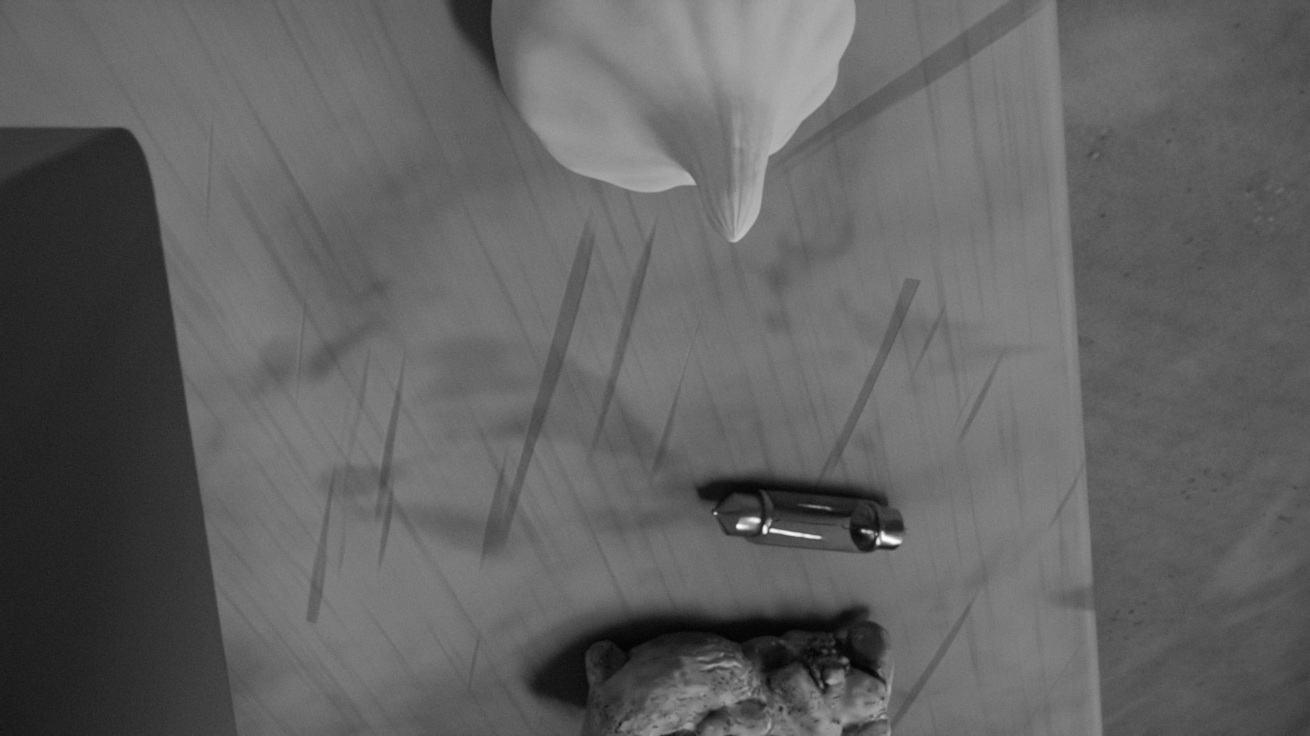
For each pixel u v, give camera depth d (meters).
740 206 0.157
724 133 0.160
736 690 0.270
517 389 0.227
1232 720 2.337
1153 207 1.534
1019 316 0.239
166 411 0.083
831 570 0.276
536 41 0.168
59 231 0.069
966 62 0.203
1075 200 1.505
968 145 0.213
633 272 0.216
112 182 0.075
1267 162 1.524
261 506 0.233
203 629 0.090
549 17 0.166
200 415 0.218
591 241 0.210
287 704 0.270
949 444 0.258
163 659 0.083
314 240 0.201
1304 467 1.907
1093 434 1.771
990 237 0.226
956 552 0.280
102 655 0.074
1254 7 1.384
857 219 0.218
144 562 0.080
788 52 0.166
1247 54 1.421
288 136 0.189
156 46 0.177
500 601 0.262
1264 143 1.505
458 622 0.263
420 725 0.283
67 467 0.070
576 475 0.243
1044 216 0.225
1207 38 1.397
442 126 0.192
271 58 0.181
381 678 0.270
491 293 0.213
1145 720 2.279
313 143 0.190
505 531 0.249
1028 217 0.225
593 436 0.238
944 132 0.210
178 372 0.085
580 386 0.230
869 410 0.247
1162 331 1.670
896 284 0.229
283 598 0.249
